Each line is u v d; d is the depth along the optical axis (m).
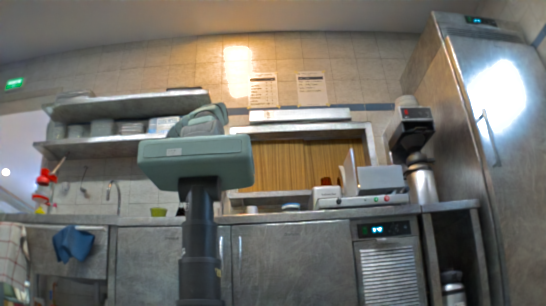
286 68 2.803
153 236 1.582
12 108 2.795
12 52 2.743
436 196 1.953
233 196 2.226
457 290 1.581
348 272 1.536
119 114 2.553
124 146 2.347
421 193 1.956
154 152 1.220
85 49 2.885
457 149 1.927
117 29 2.754
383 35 2.960
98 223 1.646
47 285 2.127
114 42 2.889
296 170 2.598
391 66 2.834
